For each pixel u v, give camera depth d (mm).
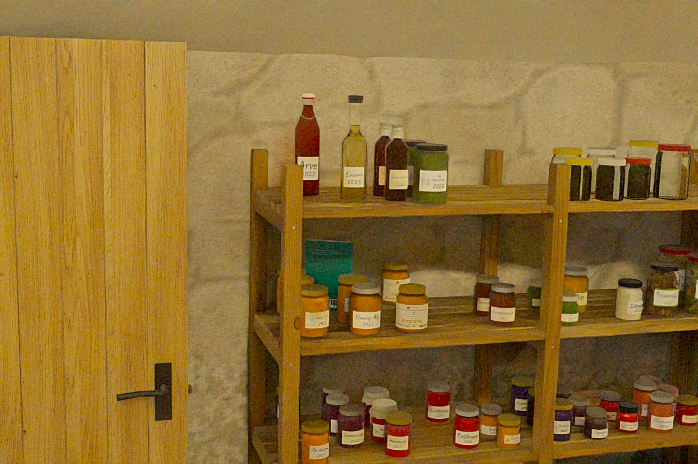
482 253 2729
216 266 2541
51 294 2272
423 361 2768
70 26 2277
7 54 2154
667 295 2523
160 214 2316
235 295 2570
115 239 2294
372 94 2595
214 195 2506
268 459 2379
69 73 2200
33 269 2250
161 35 2356
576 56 2730
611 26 2618
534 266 2834
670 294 2524
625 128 2836
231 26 2362
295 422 2221
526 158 2759
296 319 2178
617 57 2773
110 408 2361
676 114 2876
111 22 2285
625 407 2567
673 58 2823
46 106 2197
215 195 2507
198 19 2319
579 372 2942
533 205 2323
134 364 2360
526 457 2425
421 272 2719
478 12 2459
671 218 2933
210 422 2610
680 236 2936
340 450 2422
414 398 2783
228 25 2357
